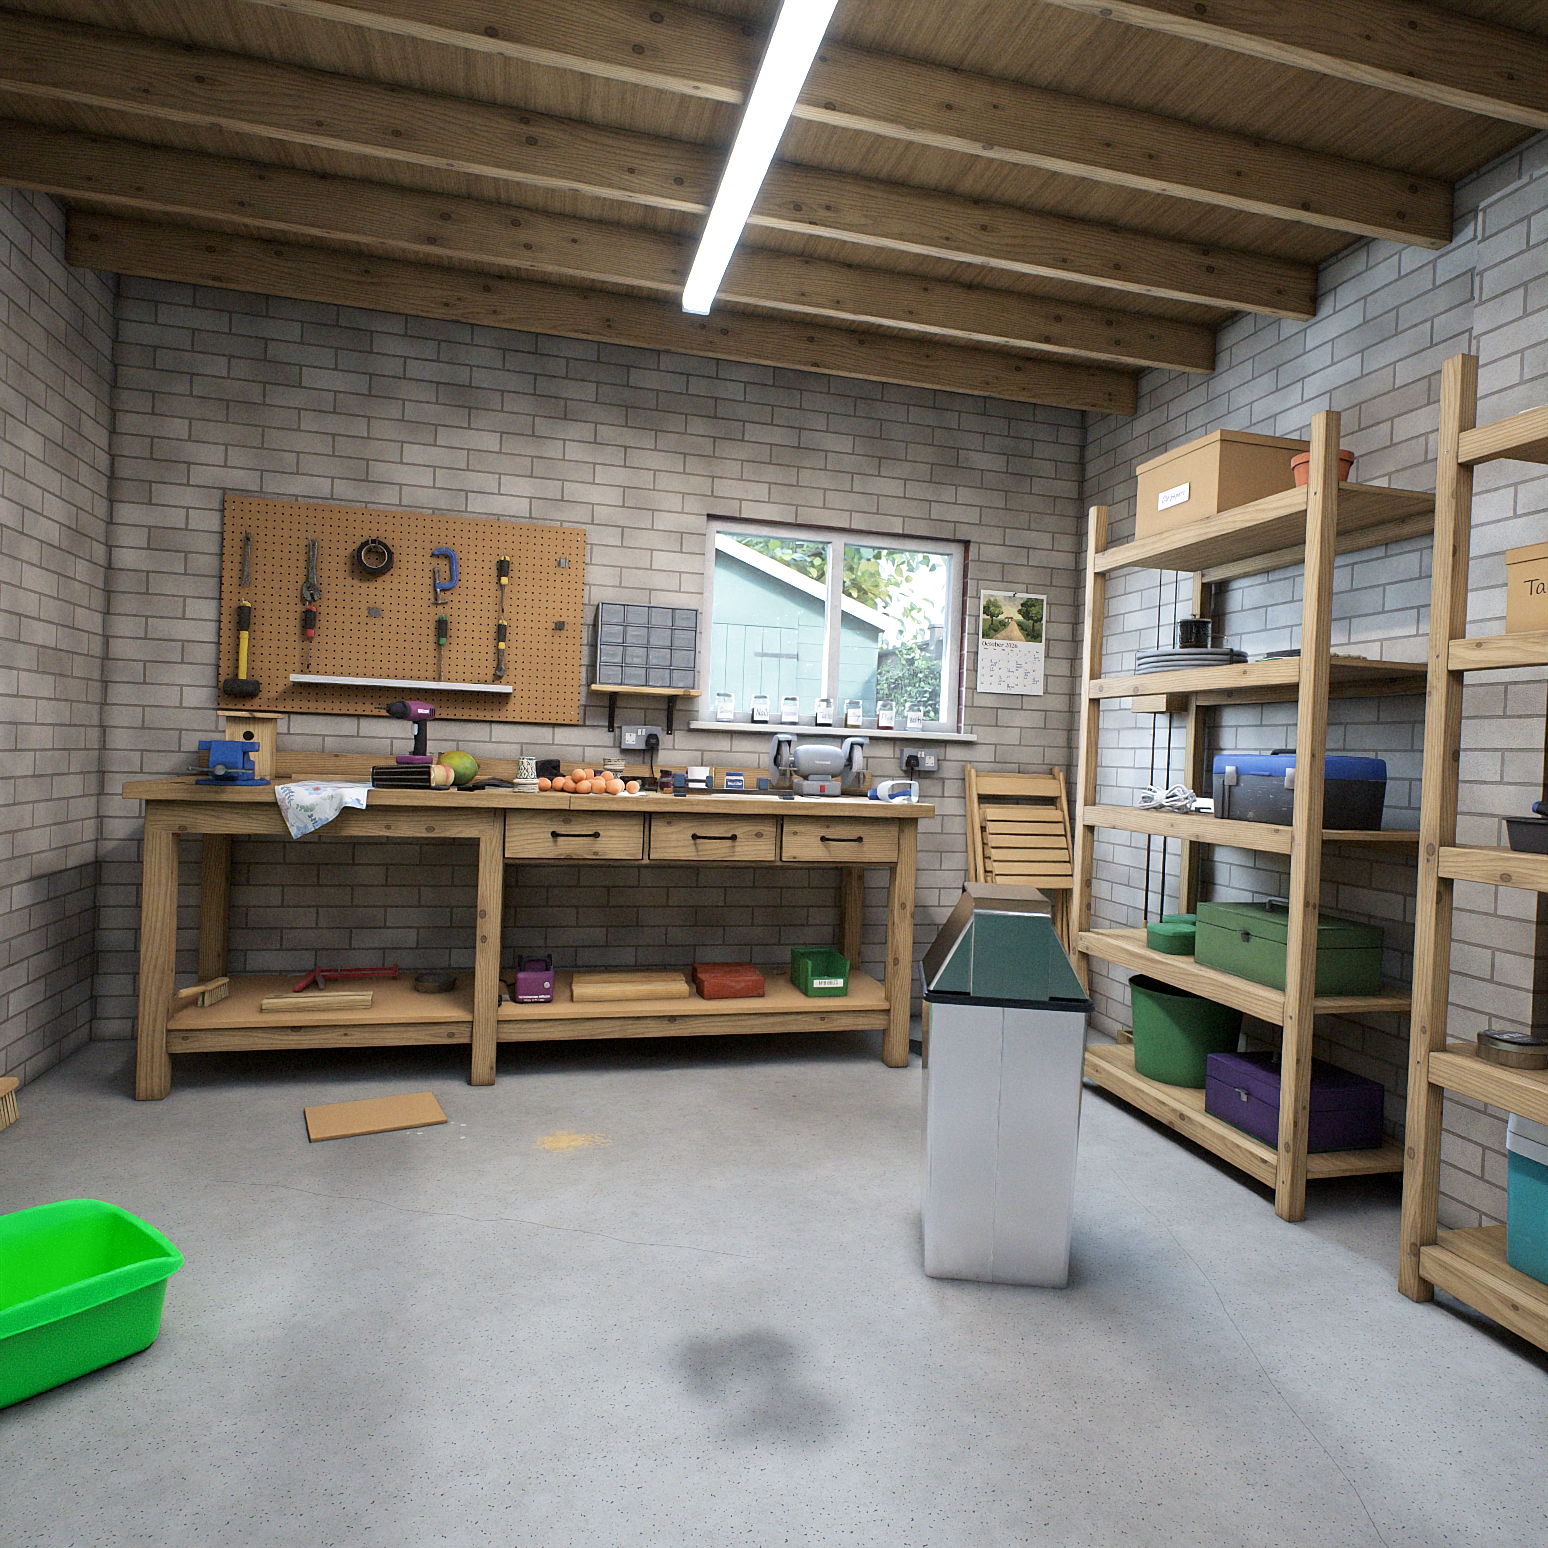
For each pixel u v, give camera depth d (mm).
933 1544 1326
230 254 3026
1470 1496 1455
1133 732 3773
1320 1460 1518
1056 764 4186
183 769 3355
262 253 3048
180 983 3367
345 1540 1293
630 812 3098
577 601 3651
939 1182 1999
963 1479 1448
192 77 2196
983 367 3661
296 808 2783
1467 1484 1479
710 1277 1975
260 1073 3050
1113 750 3898
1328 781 2415
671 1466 1450
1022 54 2123
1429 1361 1788
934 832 4053
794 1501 1392
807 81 2088
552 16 1955
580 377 3658
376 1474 1411
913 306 3111
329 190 2681
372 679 3388
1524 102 2003
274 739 3264
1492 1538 1376
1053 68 2162
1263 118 2299
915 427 3994
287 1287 1878
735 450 3810
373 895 3516
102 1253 1827
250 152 2596
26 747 2801
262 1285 1882
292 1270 1939
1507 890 2215
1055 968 1980
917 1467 1469
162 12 2101
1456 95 1978
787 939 3905
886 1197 2365
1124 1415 1605
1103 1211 2337
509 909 3635
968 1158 1991
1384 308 2718
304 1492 1373
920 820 4036
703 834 3157
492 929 3015
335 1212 2181
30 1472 1389
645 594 3735
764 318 3449
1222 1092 2642
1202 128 2331
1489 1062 1917
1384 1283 2057
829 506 3910
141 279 3293
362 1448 1462
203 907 3285
